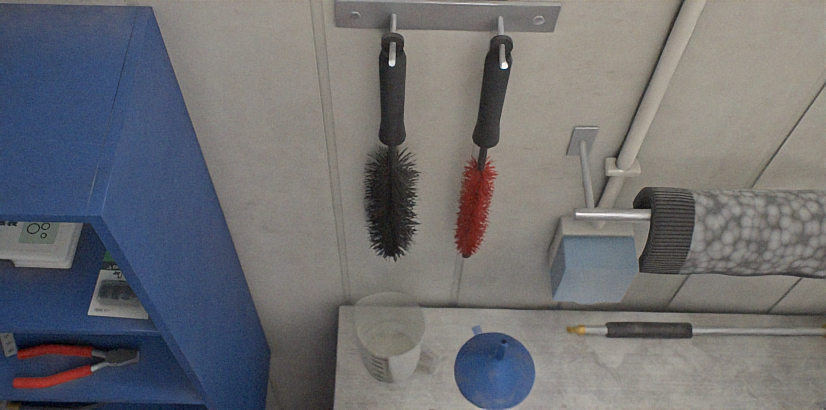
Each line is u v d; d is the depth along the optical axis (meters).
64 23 0.831
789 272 0.993
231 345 1.288
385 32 0.874
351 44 0.891
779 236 0.952
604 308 1.482
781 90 0.947
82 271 0.979
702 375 1.419
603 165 1.085
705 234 0.952
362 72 0.930
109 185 0.733
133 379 1.178
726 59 0.903
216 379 1.185
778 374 1.422
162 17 0.859
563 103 0.974
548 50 0.894
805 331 1.444
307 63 0.919
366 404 1.382
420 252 1.305
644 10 0.840
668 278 1.373
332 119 1.014
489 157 1.073
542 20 0.842
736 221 0.949
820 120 0.995
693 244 0.957
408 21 0.851
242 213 1.207
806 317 1.479
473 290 1.424
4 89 0.785
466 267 1.348
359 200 1.171
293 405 2.004
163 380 1.178
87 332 0.946
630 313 1.477
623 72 0.924
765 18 0.848
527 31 0.861
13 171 0.737
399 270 1.361
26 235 0.971
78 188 0.728
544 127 1.015
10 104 0.776
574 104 0.975
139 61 0.809
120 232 0.764
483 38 0.880
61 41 0.818
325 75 0.942
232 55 0.909
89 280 0.973
